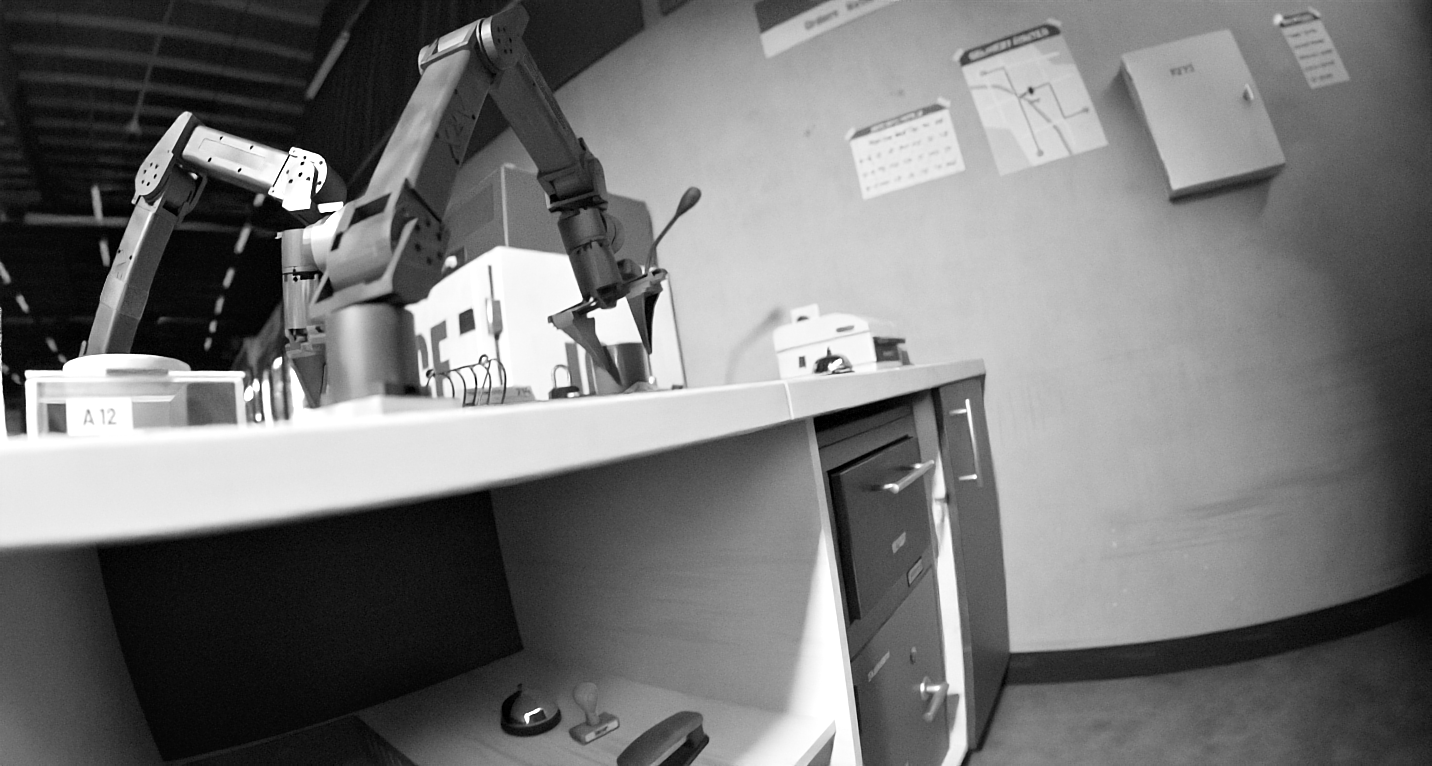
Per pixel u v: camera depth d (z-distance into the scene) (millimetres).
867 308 1541
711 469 669
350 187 3874
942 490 992
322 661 628
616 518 764
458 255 1555
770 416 465
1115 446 1165
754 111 1736
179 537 504
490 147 2624
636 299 678
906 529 831
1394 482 691
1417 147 601
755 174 1739
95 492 108
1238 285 977
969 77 1341
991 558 1177
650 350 711
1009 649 1294
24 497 82
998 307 1336
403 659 736
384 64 3839
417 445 225
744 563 644
